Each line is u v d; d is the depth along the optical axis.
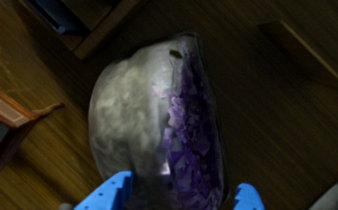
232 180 0.335
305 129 0.328
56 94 0.333
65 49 0.329
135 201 0.240
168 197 0.231
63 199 0.342
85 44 0.296
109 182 0.195
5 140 0.274
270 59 0.324
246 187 0.201
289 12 0.319
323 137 0.328
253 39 0.323
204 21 0.323
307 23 0.320
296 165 0.332
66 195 0.342
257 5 0.320
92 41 0.296
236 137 0.331
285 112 0.328
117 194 0.192
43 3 0.253
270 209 0.336
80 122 0.335
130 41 0.326
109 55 0.328
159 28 0.324
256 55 0.324
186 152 0.220
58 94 0.333
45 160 0.339
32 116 0.275
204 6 0.321
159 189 0.227
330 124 0.327
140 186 0.231
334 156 0.330
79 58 0.298
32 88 0.333
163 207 0.246
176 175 0.220
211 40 0.324
